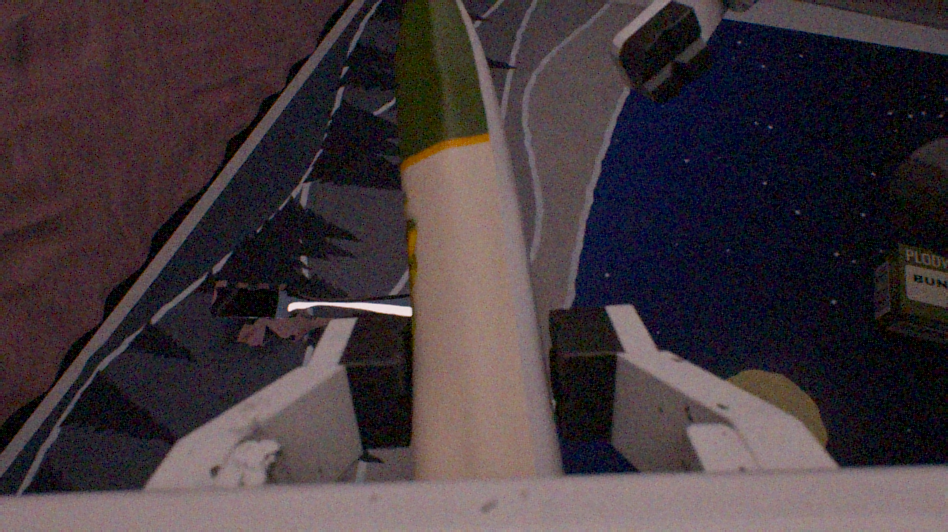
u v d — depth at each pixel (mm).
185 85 620
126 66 532
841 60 703
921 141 627
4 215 479
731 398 66
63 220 522
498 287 87
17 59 452
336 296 582
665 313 543
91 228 550
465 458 76
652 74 132
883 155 621
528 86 723
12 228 489
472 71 108
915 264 500
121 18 518
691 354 520
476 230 91
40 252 519
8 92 456
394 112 717
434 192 96
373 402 83
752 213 595
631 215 606
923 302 481
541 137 675
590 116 687
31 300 515
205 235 637
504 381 80
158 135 591
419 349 87
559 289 566
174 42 589
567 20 786
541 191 632
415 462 79
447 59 108
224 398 532
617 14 784
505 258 90
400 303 532
